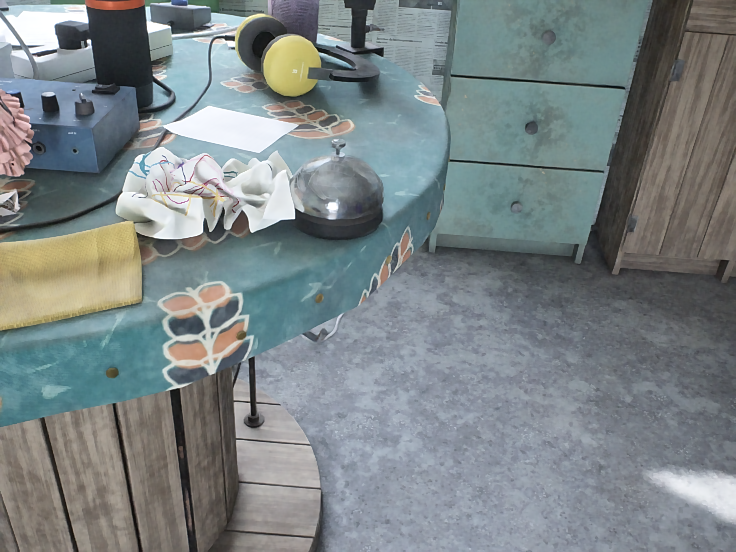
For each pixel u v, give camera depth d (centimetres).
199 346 53.2
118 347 49.6
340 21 195.2
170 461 98.5
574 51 173.8
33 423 85.5
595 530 128.5
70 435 87.7
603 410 155.3
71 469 90.5
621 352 173.0
